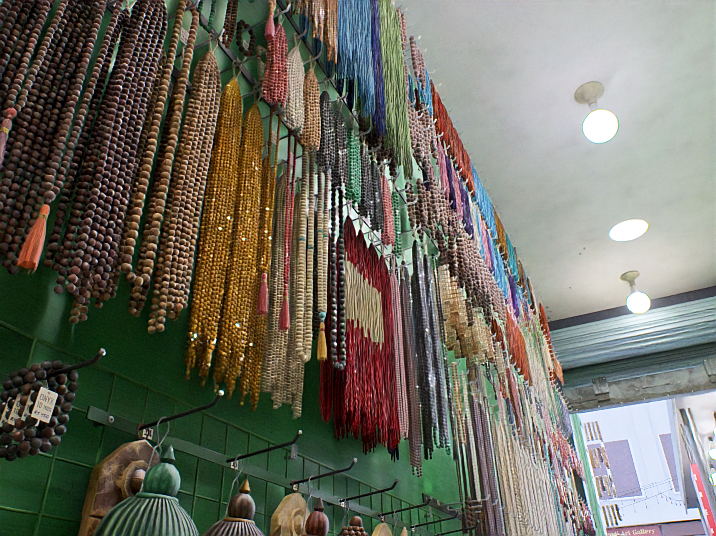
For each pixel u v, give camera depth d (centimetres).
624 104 282.3
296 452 96.5
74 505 59.7
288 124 98.4
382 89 139.5
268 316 94.4
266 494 86.6
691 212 356.4
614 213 355.2
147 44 72.9
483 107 281.6
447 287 169.3
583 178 327.3
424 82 191.6
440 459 166.4
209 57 86.3
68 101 65.7
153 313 63.7
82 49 70.1
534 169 319.9
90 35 65.0
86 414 61.5
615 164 318.2
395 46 164.0
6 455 50.7
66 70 66.8
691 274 418.2
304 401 106.4
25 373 52.8
